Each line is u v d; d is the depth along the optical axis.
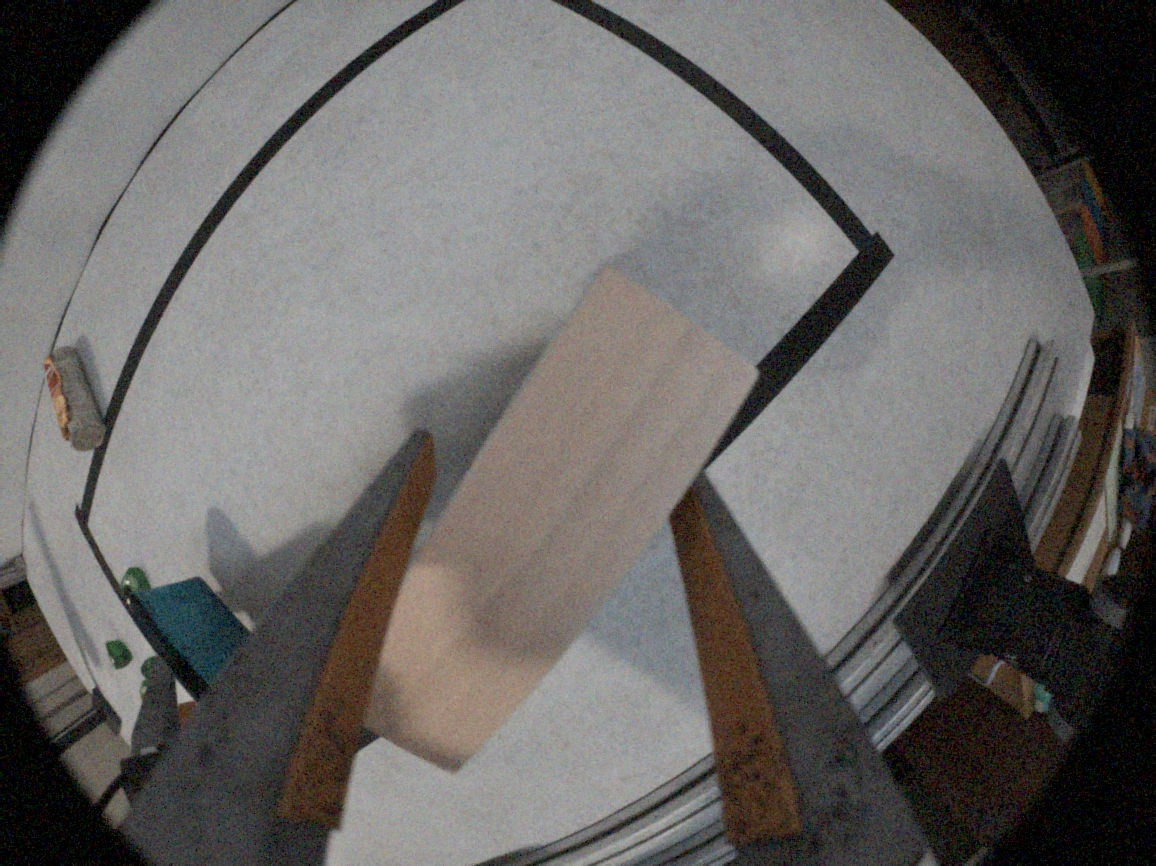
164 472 0.207
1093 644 0.066
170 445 0.206
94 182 0.150
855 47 0.181
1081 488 0.327
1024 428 0.175
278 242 0.196
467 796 0.226
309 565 0.055
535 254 0.199
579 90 0.190
